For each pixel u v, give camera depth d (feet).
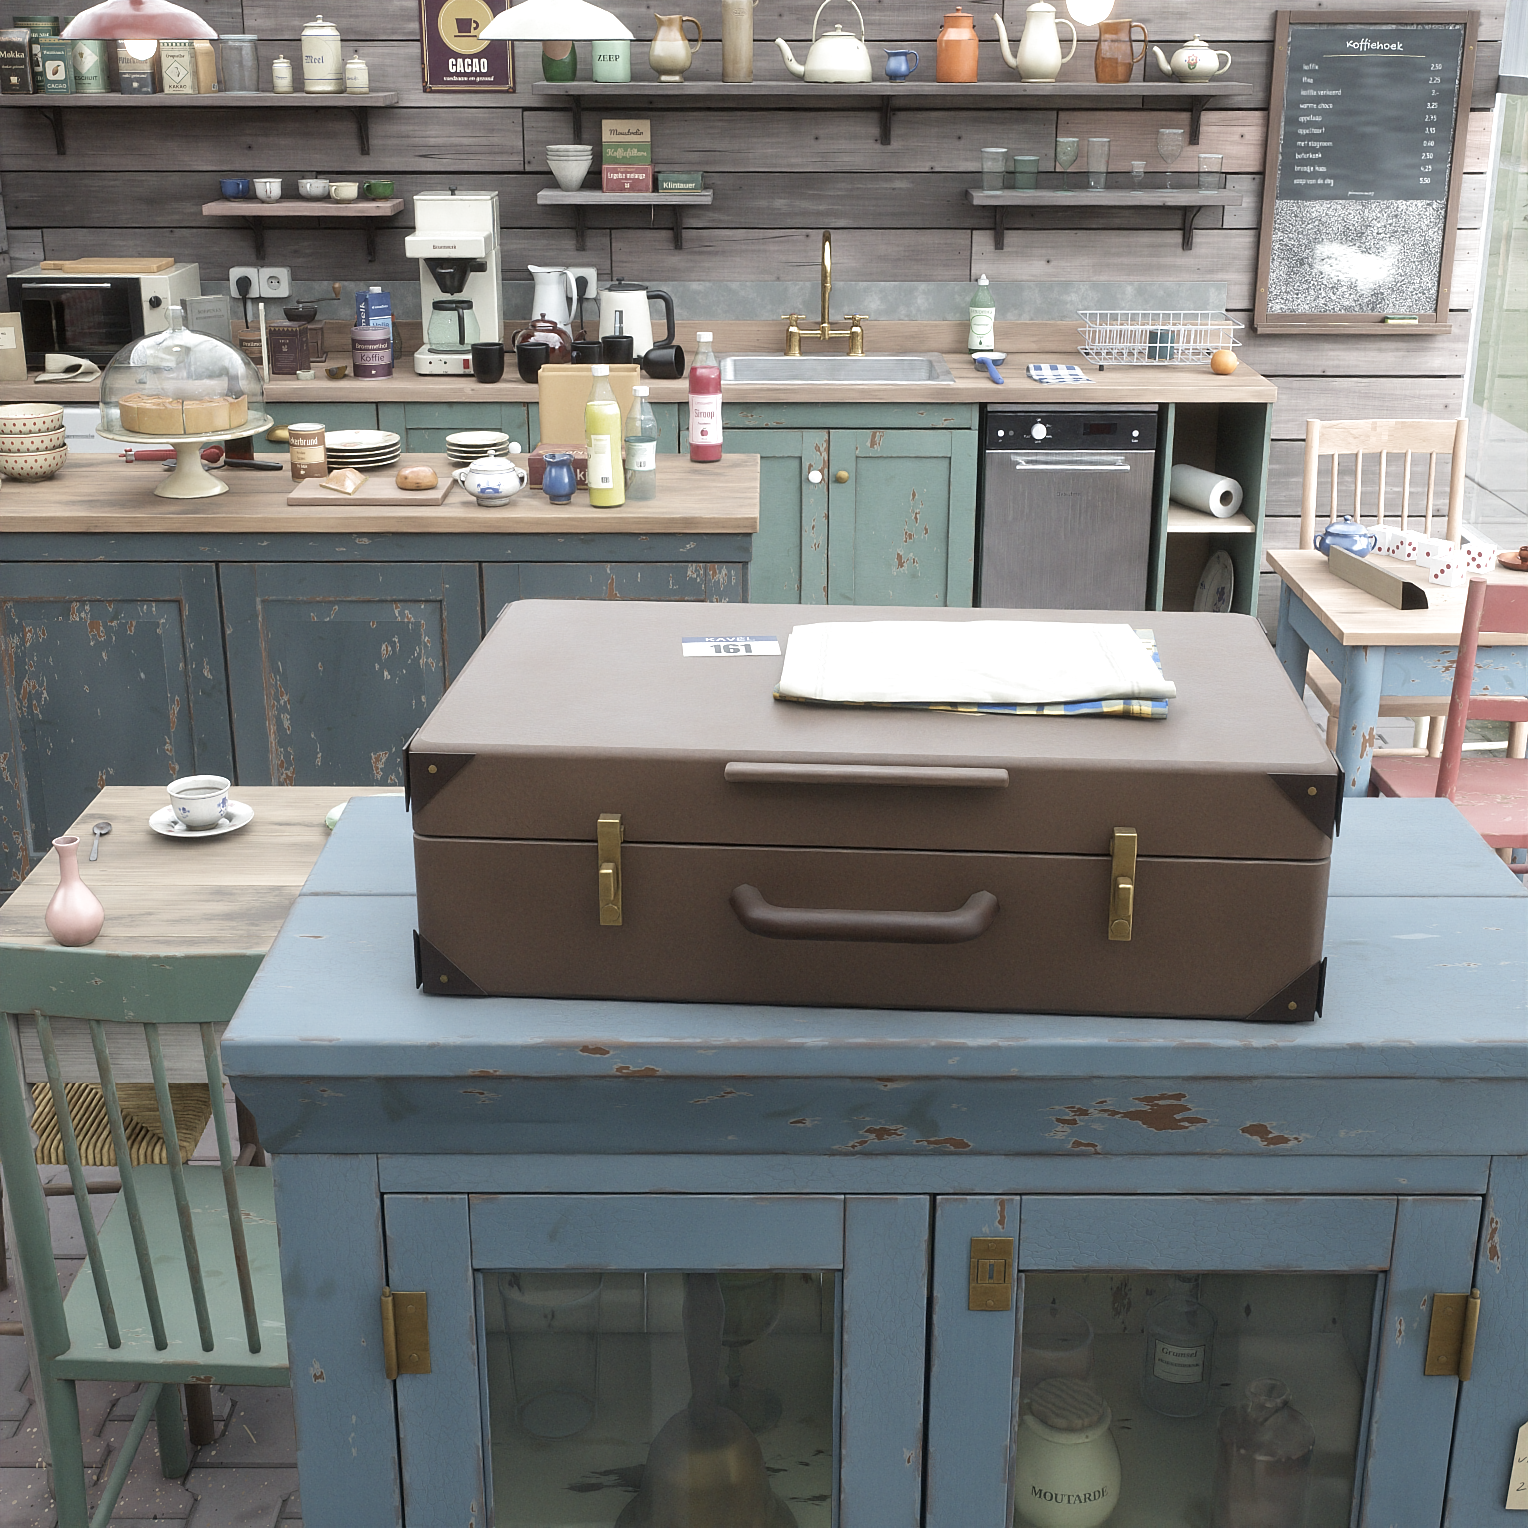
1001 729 3.816
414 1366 4.019
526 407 18.356
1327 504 20.648
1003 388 18.230
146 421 13.353
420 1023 3.791
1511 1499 4.110
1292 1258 3.943
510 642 4.343
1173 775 3.647
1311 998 3.761
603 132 19.291
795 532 18.746
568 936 3.830
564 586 13.444
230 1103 12.278
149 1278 7.347
